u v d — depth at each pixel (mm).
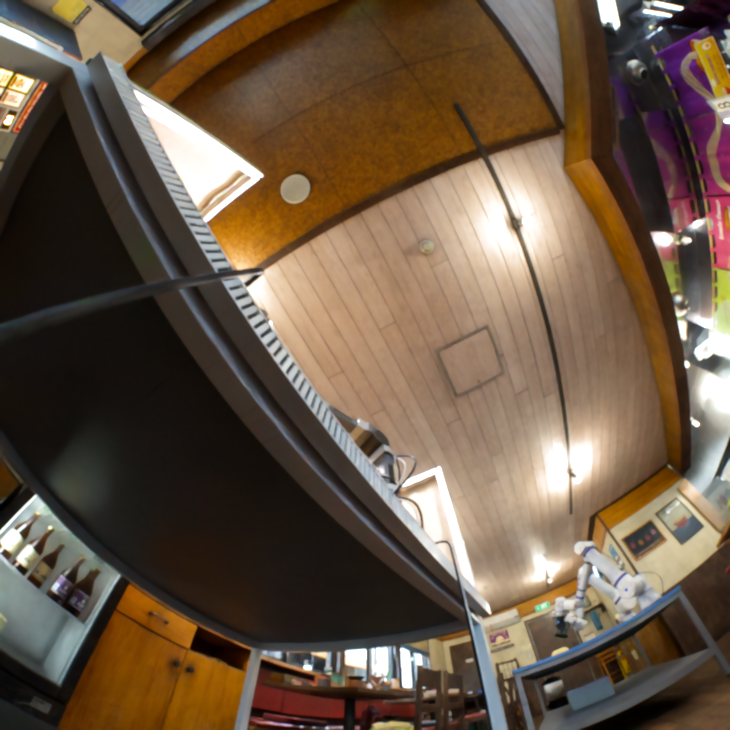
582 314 1932
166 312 246
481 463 2524
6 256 221
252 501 404
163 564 548
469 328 1998
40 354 299
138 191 213
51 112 133
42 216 210
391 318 1972
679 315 1782
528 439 2423
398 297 1912
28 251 227
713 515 1694
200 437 354
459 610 540
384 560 413
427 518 1167
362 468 360
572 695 940
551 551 3402
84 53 495
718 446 2153
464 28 1051
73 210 217
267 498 400
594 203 1487
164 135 402
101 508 463
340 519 364
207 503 413
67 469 415
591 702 803
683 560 1666
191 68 1040
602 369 2132
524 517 2936
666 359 1819
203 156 574
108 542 542
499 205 1637
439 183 1594
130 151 184
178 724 460
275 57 1171
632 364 2111
